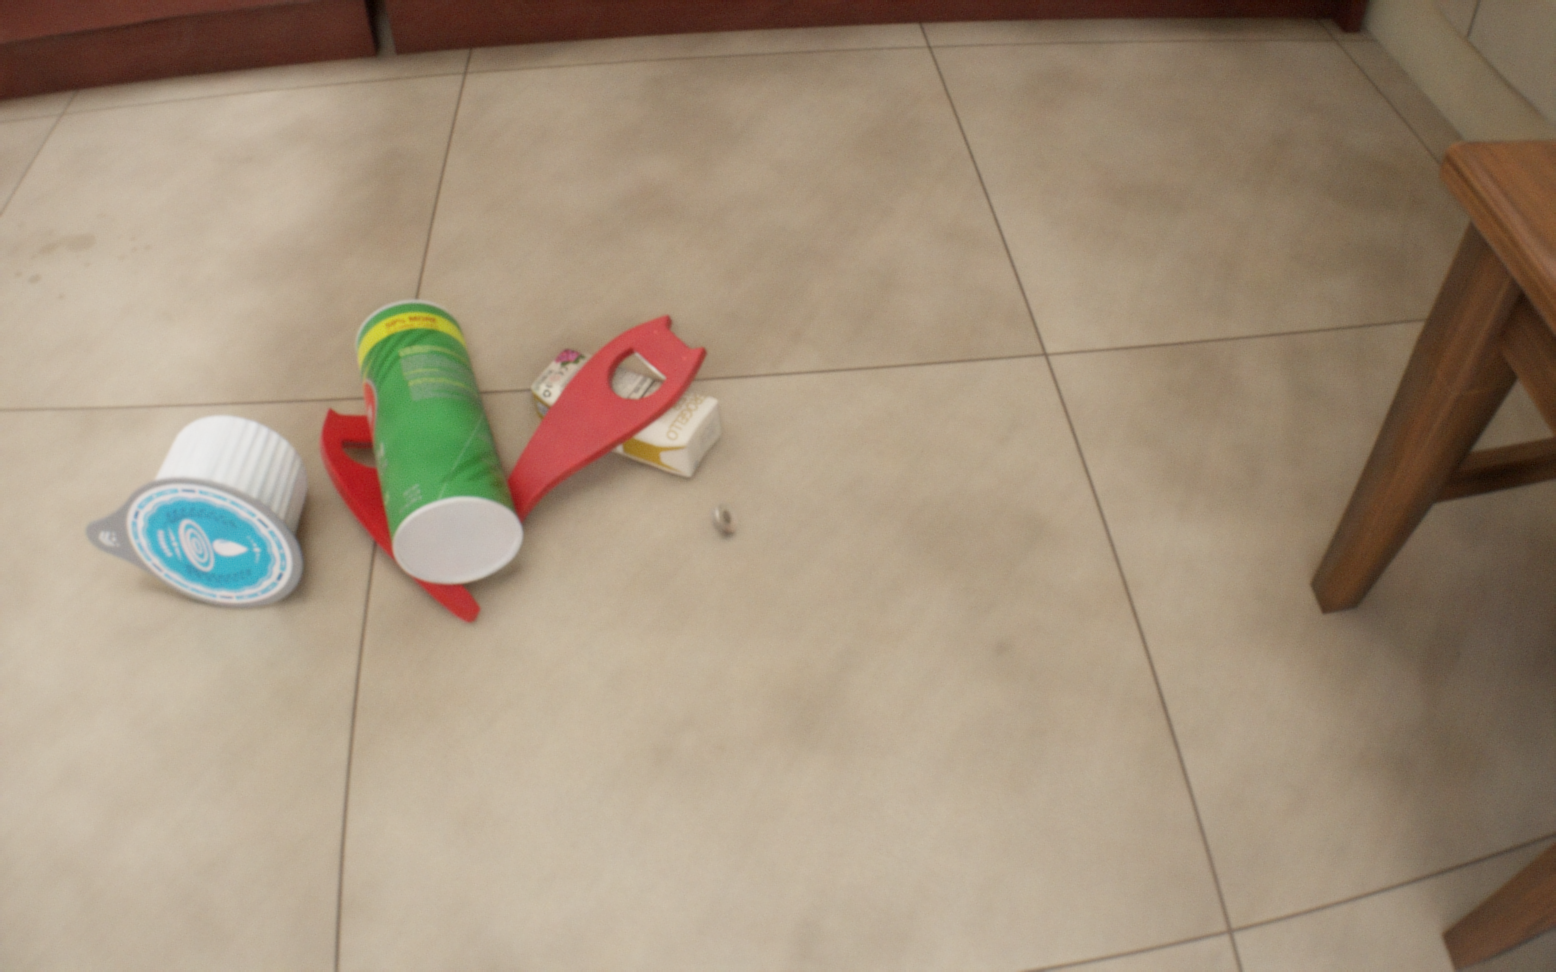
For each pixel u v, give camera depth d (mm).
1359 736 542
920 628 607
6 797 491
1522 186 413
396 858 496
